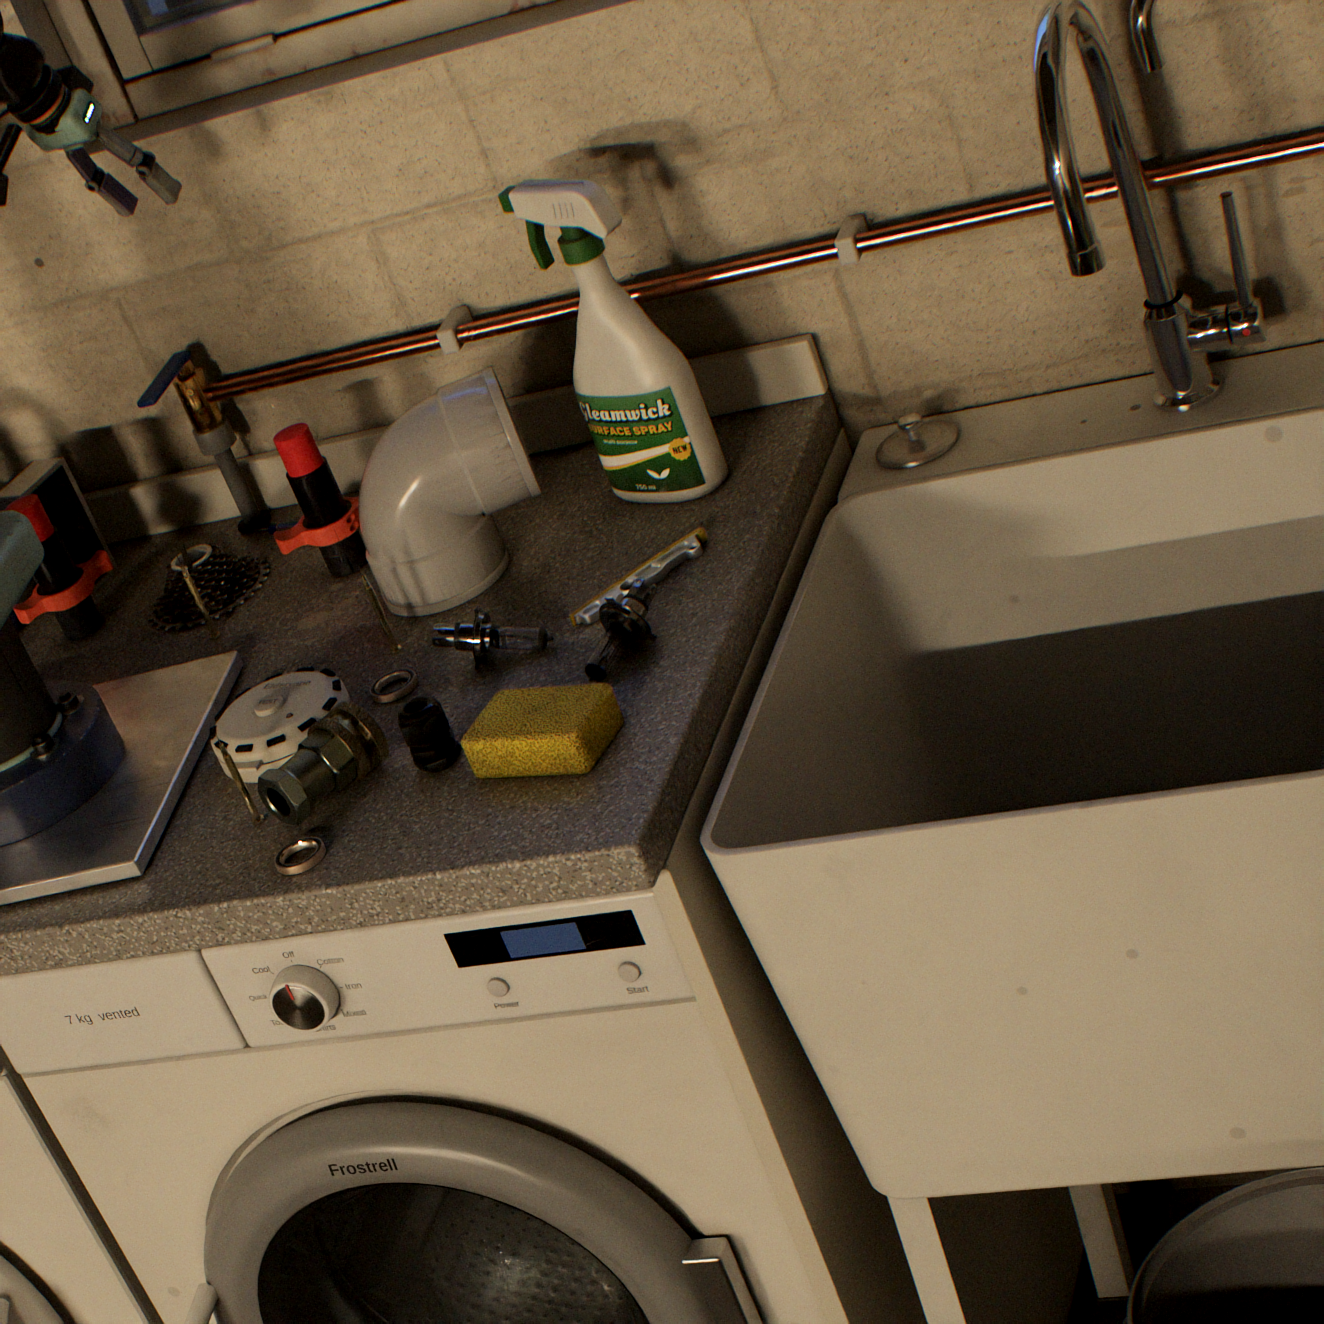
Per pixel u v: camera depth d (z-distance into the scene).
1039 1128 2.129
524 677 2.255
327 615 2.472
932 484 2.336
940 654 2.428
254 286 2.553
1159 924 1.964
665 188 2.370
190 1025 2.340
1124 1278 2.785
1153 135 2.210
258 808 2.259
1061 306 2.329
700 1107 2.231
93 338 2.641
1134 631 2.355
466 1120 2.291
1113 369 2.350
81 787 2.334
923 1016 2.086
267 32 2.441
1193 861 1.919
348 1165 2.323
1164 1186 2.904
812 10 2.231
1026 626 2.385
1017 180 2.270
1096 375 2.359
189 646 2.530
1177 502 2.273
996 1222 2.648
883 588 2.400
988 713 2.447
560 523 2.436
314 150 2.447
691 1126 2.247
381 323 2.538
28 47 2.187
